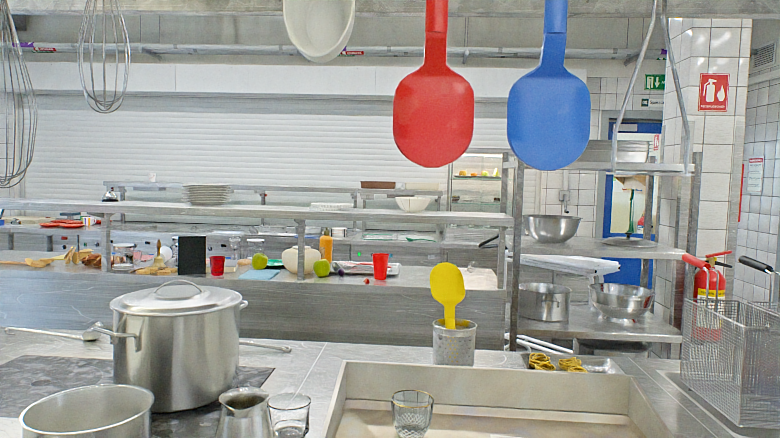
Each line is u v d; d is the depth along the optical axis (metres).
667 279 3.107
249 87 5.234
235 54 5.313
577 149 0.662
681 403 1.328
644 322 3.011
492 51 4.932
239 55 5.462
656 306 3.241
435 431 1.195
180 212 2.734
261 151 5.609
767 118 4.603
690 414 1.267
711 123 2.936
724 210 2.961
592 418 1.257
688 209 2.973
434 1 0.652
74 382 1.353
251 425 0.866
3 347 1.600
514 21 5.242
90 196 5.777
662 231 3.193
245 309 2.893
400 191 5.065
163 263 3.193
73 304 2.964
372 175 5.539
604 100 5.231
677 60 3.071
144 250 4.887
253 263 3.147
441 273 1.496
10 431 1.095
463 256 4.699
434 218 2.642
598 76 5.219
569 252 2.774
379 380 1.293
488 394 1.276
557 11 0.641
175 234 4.829
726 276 2.983
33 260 3.079
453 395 1.282
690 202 2.731
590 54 4.954
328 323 2.865
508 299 4.676
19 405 1.216
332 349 1.660
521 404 1.271
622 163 2.725
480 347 2.813
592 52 4.868
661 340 2.770
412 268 3.364
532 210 5.444
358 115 5.510
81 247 4.929
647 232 3.276
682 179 2.965
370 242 4.704
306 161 5.579
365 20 5.346
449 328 1.448
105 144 5.726
